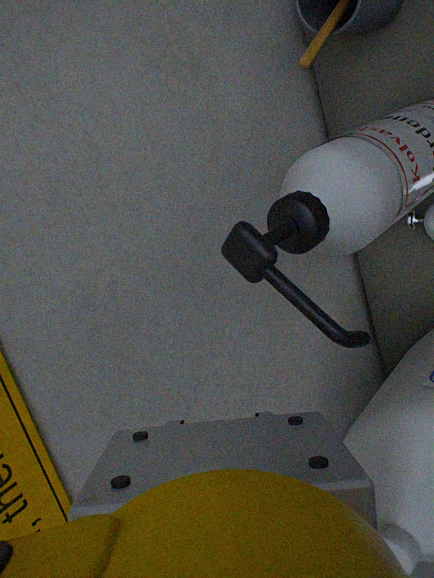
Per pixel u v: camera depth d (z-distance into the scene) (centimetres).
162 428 20.7
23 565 9.9
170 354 38.8
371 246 56.8
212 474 11.3
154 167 38.4
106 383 34.5
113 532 9.9
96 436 33.8
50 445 31.4
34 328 30.9
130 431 20.7
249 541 8.5
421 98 47.7
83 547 9.5
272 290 48.7
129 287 36.2
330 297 56.5
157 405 37.7
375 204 31.0
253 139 47.5
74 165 33.4
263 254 25.9
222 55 44.7
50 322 31.7
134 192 36.9
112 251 35.3
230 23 45.7
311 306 26.0
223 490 10.4
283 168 50.9
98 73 35.1
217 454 17.3
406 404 41.3
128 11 37.2
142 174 37.5
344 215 30.6
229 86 45.2
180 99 40.7
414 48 46.3
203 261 41.9
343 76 51.4
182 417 39.4
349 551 9.0
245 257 26.6
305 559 8.1
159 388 37.9
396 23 46.4
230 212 44.6
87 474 33.2
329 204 30.2
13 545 11.0
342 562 8.4
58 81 32.8
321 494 11.3
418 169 35.0
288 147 51.7
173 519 9.6
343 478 14.6
